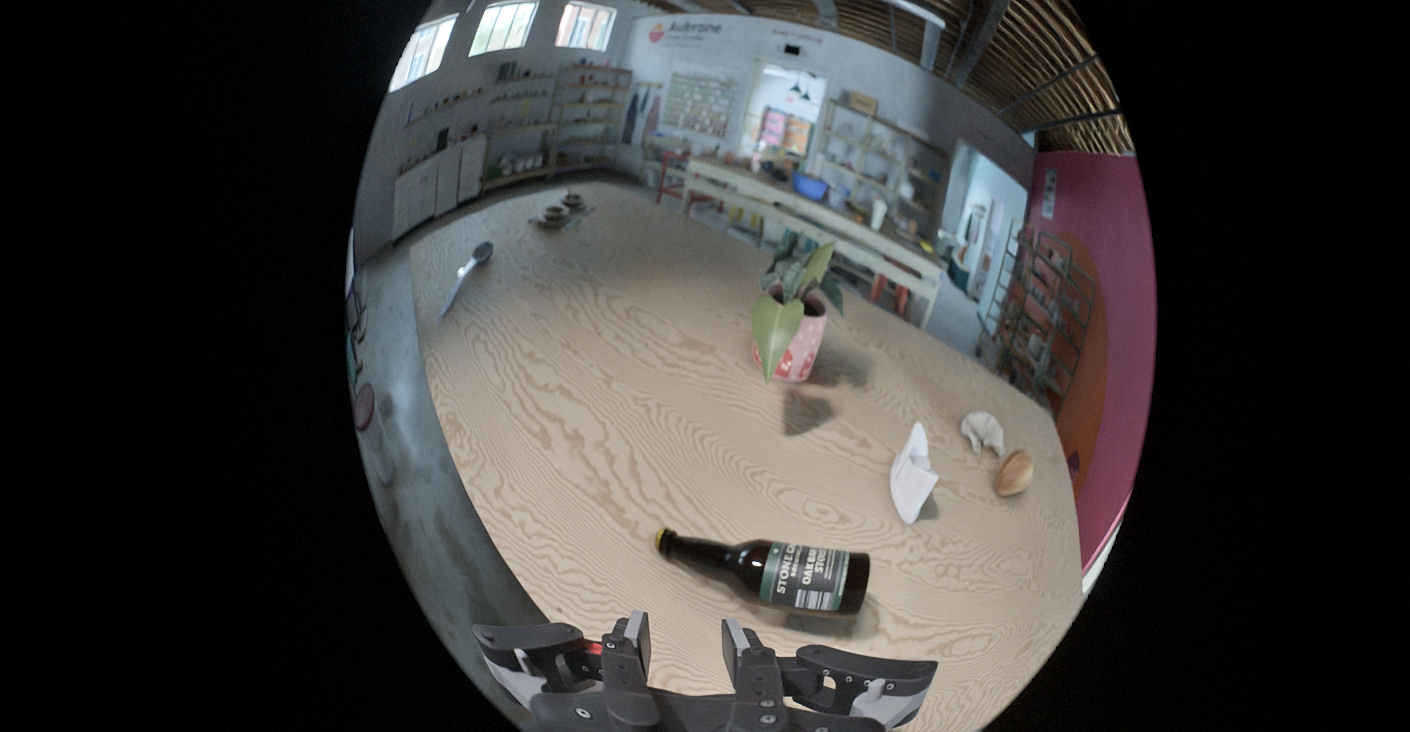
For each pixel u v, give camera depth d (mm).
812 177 2837
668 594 298
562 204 1158
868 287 4779
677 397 569
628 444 457
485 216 922
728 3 5447
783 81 10888
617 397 523
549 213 978
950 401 796
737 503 433
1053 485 522
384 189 1082
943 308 5300
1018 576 302
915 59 4809
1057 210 2517
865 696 51
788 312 551
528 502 309
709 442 510
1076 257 1923
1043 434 759
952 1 2054
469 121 3087
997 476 541
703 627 276
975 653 196
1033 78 1921
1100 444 800
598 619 236
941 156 4267
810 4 4395
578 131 5899
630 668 55
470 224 836
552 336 579
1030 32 1117
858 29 4671
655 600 286
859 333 972
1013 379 2675
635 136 6351
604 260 897
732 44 5113
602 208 1257
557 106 4833
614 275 845
